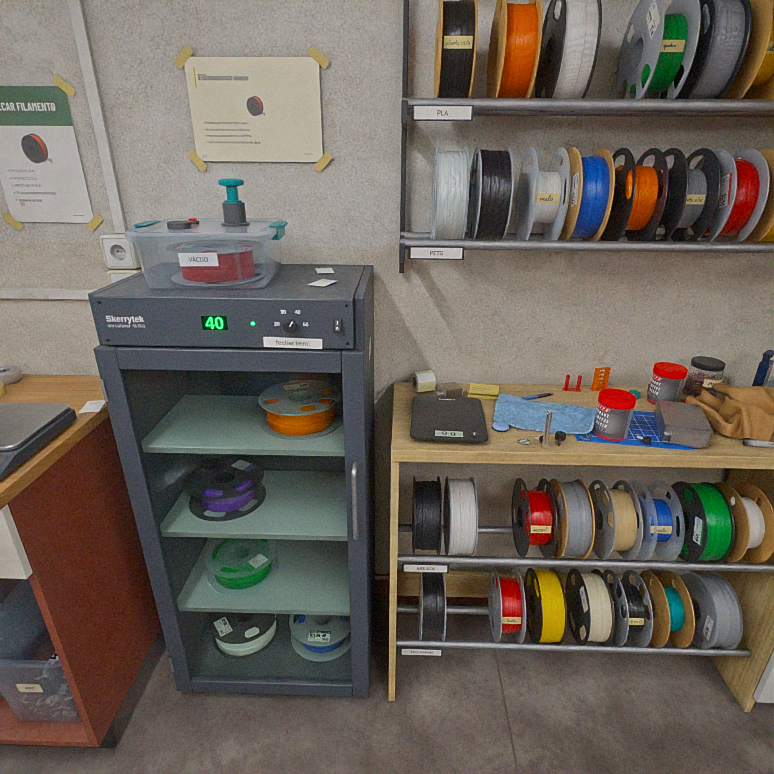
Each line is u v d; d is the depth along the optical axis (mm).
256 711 1420
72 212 1276
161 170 1234
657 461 1077
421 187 1234
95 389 1331
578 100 978
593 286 1321
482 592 1707
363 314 993
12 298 1361
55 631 1081
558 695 1469
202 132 1189
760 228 1077
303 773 1277
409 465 1562
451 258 1099
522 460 1085
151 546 1218
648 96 1083
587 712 1424
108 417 1260
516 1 1078
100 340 1030
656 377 1270
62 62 1146
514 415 1222
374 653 1589
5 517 937
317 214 1266
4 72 1157
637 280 1312
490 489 1590
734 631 1339
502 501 1607
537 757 1315
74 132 1205
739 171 1038
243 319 985
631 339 1377
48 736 1250
